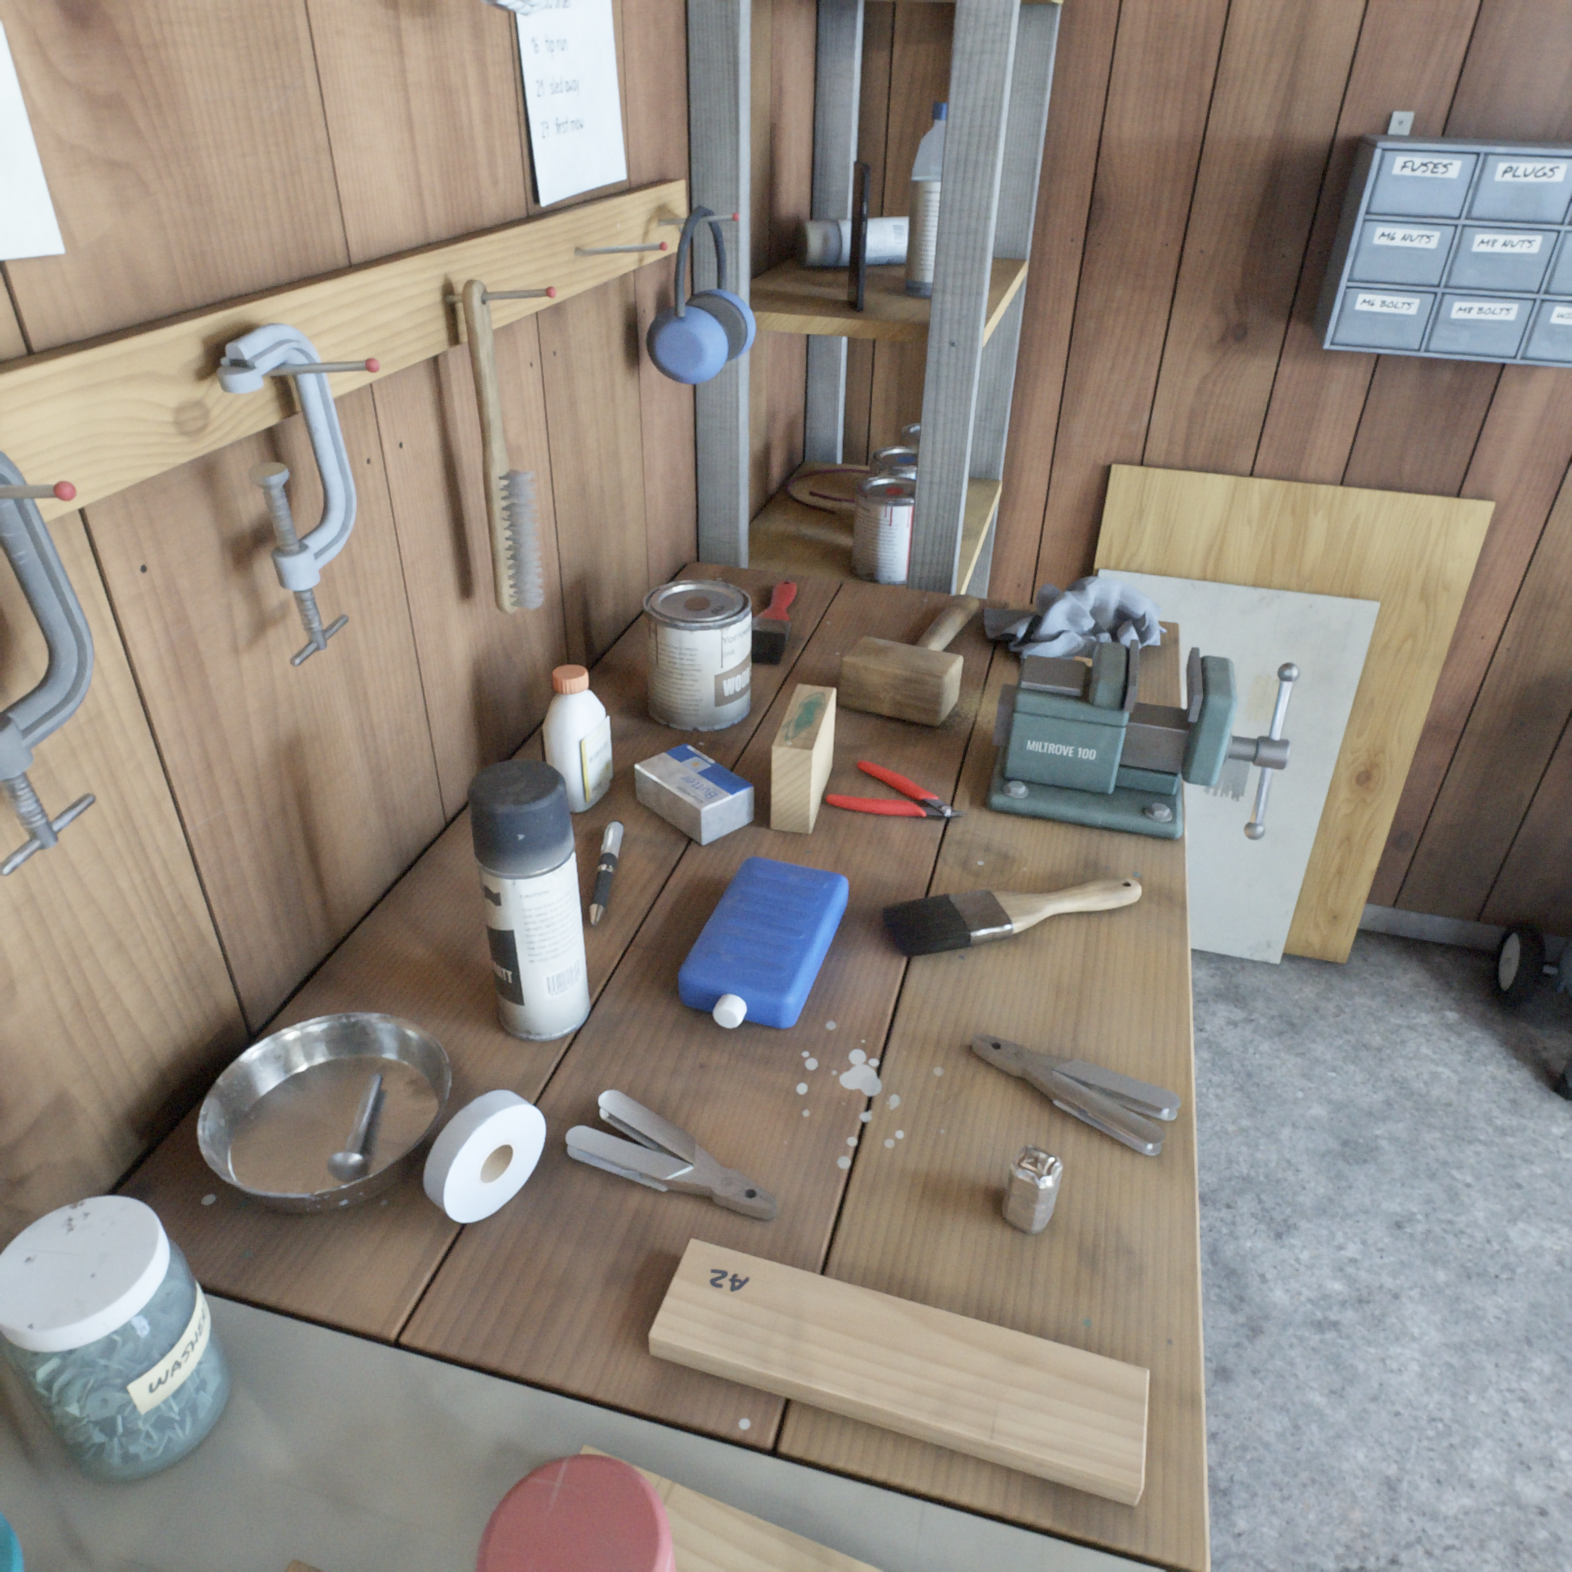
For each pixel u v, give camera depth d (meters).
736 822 1.049
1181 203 1.820
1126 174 1.818
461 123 0.900
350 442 0.830
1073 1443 0.581
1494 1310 1.697
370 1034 0.793
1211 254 1.846
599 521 1.281
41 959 0.640
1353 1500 1.471
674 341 1.240
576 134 1.076
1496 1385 1.602
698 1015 0.855
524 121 0.990
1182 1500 0.578
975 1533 0.563
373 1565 0.545
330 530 0.743
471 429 0.988
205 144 0.657
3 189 0.541
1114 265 1.890
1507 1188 1.880
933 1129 0.771
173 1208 0.706
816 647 1.371
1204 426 1.983
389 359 0.823
